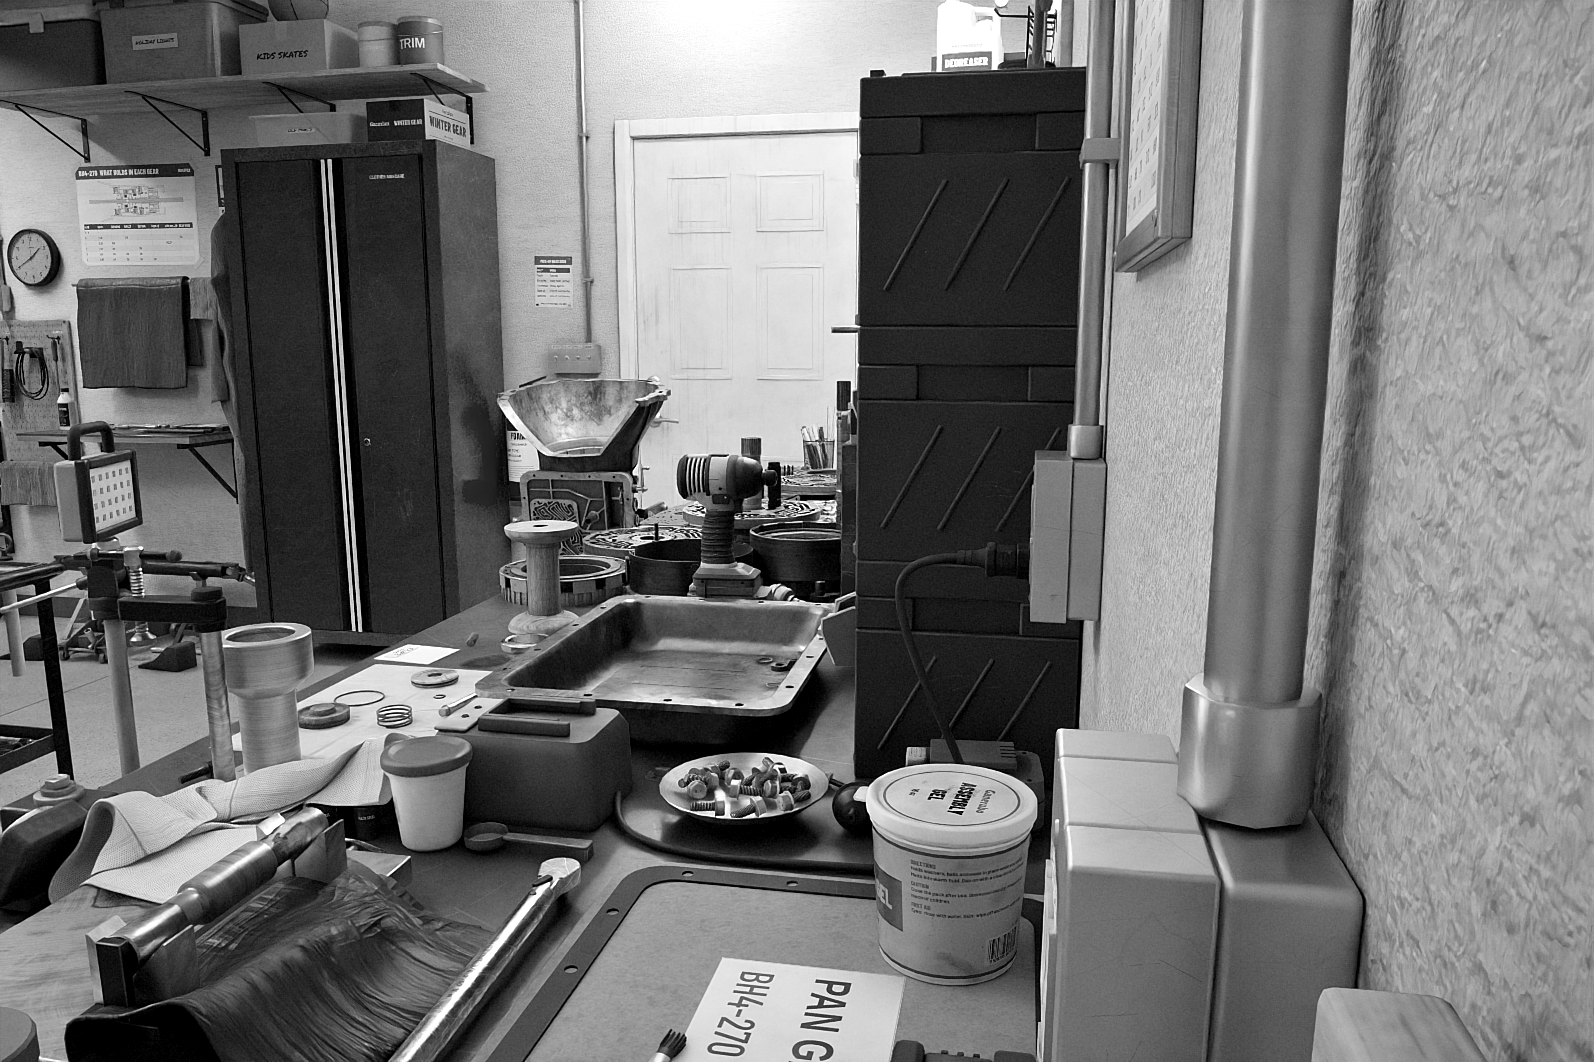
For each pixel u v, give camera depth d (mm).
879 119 931
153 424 4901
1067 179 909
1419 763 160
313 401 4216
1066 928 187
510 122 4369
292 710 988
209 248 4704
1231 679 203
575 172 4355
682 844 897
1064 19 1700
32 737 2154
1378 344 185
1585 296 116
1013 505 962
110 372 4788
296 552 4341
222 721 923
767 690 1286
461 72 4371
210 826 842
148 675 4279
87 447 4986
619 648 1419
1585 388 115
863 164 939
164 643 4734
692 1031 647
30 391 4971
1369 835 181
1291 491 194
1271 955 183
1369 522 187
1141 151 518
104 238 4788
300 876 740
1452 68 155
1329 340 194
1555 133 123
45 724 3720
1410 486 168
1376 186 188
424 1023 616
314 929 663
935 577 988
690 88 4217
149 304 4694
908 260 946
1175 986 185
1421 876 157
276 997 602
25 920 713
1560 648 119
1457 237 152
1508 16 136
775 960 723
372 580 4300
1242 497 197
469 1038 644
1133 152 558
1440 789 151
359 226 4061
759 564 1750
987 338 945
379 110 4067
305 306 4156
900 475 979
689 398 4428
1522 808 126
